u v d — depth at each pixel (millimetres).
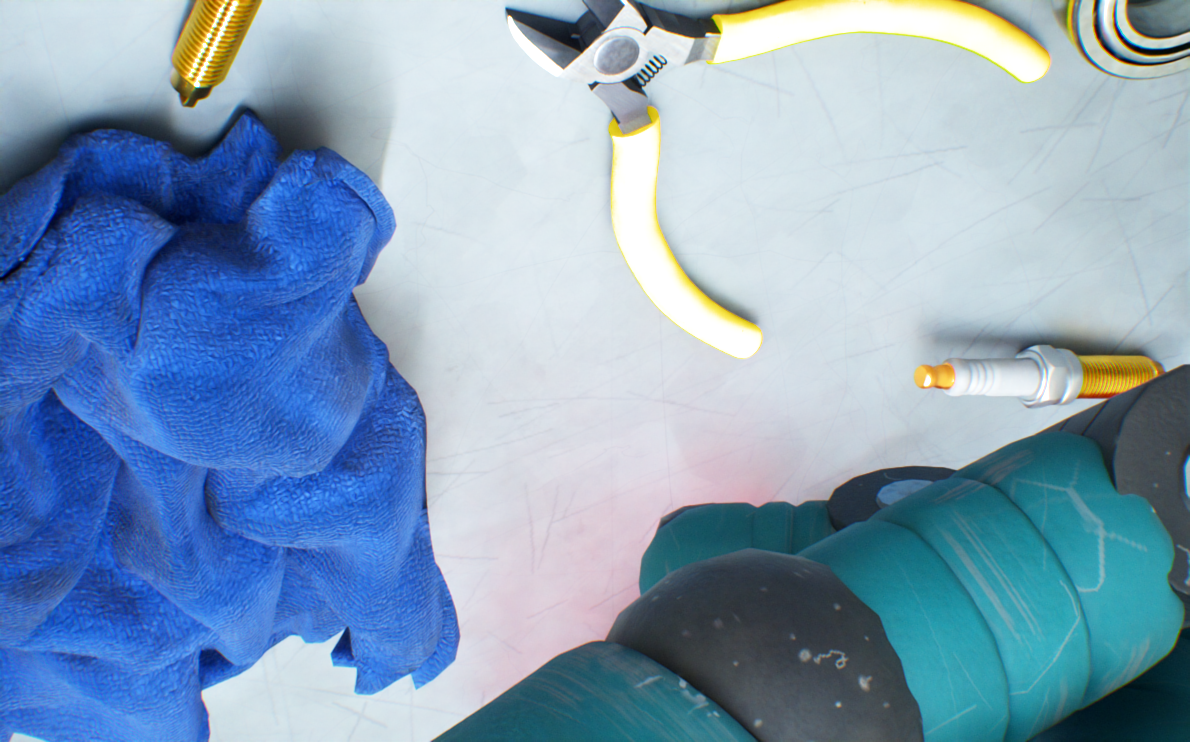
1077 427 186
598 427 624
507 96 544
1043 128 602
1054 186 617
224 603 559
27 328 504
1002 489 177
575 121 555
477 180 557
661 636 167
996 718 171
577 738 159
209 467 518
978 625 170
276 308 516
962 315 638
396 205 555
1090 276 643
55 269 500
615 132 553
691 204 583
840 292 618
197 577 552
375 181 548
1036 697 173
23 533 535
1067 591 173
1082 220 628
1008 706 172
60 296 499
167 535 546
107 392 520
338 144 538
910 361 644
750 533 223
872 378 644
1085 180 619
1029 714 173
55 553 541
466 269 574
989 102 590
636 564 664
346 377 531
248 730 661
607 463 634
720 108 565
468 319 585
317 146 537
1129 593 175
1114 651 175
